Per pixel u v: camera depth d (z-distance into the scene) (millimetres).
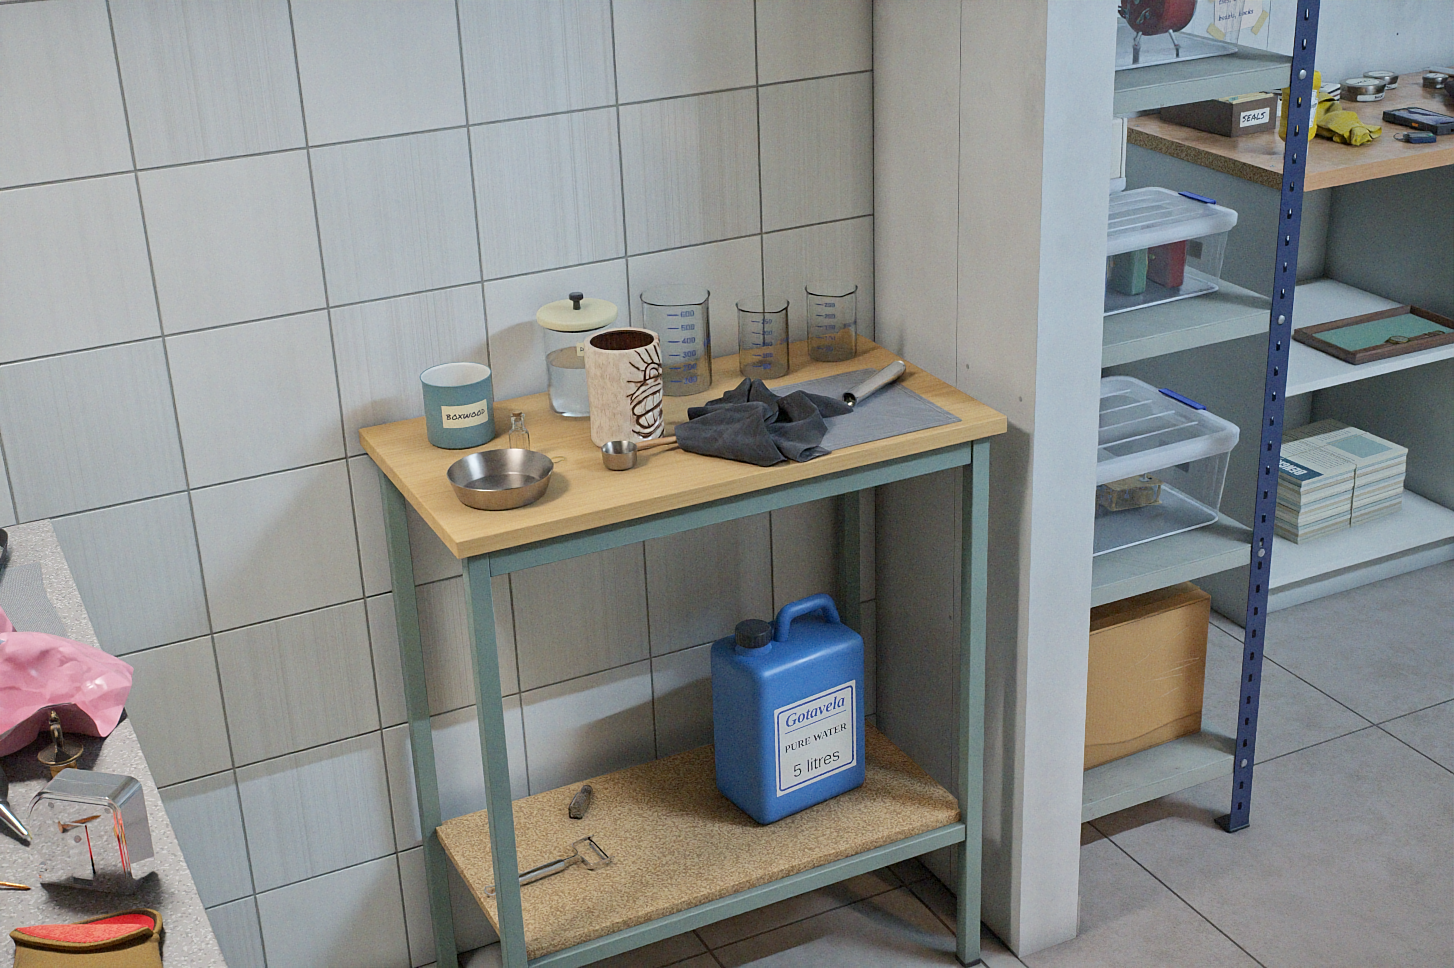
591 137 2411
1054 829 2651
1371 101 3691
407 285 2370
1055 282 2319
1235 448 3502
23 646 1598
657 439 2278
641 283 2515
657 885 2468
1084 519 2474
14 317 2173
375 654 2531
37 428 2229
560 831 2590
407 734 2595
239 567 2401
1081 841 2968
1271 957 2692
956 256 2466
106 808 1344
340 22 2221
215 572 2389
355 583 2481
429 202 2345
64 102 2117
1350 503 3728
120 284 2213
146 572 2349
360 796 2596
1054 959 2704
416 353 2407
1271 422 2735
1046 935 2719
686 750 2818
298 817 2565
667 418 2393
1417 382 3819
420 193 2336
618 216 2466
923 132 2477
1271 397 2688
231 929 2579
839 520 2756
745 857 2518
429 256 2370
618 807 2639
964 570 2456
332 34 2222
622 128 2426
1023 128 2269
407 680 2512
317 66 2227
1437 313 3733
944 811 2601
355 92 2257
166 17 2133
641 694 2746
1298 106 2552
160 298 2240
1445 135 3422
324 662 2501
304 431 2377
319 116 2248
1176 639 2891
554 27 2339
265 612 2438
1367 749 3184
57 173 2140
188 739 2453
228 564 2393
